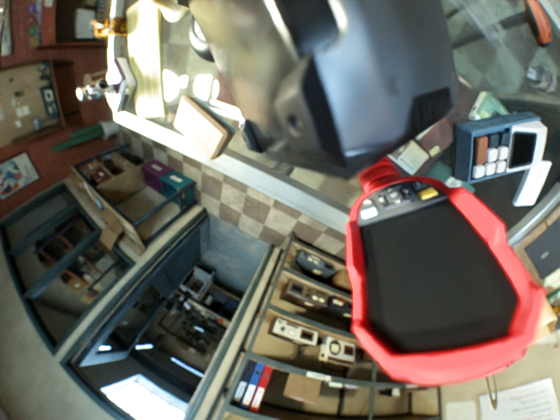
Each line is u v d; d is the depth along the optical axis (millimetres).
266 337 1123
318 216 309
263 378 674
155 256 1264
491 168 101
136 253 1203
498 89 365
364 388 896
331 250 1645
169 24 737
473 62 376
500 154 89
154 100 237
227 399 507
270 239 1865
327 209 276
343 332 993
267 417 476
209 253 2726
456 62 433
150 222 1497
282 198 312
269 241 1894
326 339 1047
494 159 95
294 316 1005
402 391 859
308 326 1002
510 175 187
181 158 1580
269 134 96
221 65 97
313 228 1545
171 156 1615
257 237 1926
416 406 661
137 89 232
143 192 1733
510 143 78
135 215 1468
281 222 1640
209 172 1564
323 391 855
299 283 1293
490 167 101
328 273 1495
